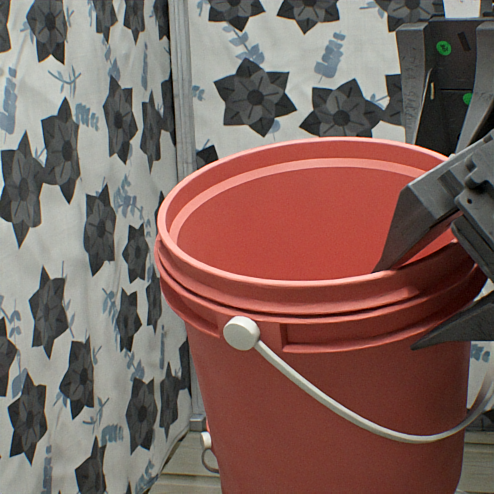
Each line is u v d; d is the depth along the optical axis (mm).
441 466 589
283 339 504
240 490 607
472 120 646
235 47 1298
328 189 640
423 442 532
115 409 1133
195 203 604
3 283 865
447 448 587
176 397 1365
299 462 559
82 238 1033
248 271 653
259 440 562
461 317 470
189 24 1301
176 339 1357
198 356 570
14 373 887
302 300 496
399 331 509
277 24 1282
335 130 1304
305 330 505
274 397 537
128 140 1157
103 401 1109
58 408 991
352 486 565
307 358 515
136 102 1177
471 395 1353
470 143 644
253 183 630
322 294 493
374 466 558
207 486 1244
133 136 1169
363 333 506
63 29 969
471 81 678
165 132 1298
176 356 1359
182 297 553
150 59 1234
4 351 870
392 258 484
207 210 612
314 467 559
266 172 631
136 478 1214
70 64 998
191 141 1318
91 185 1061
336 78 1286
